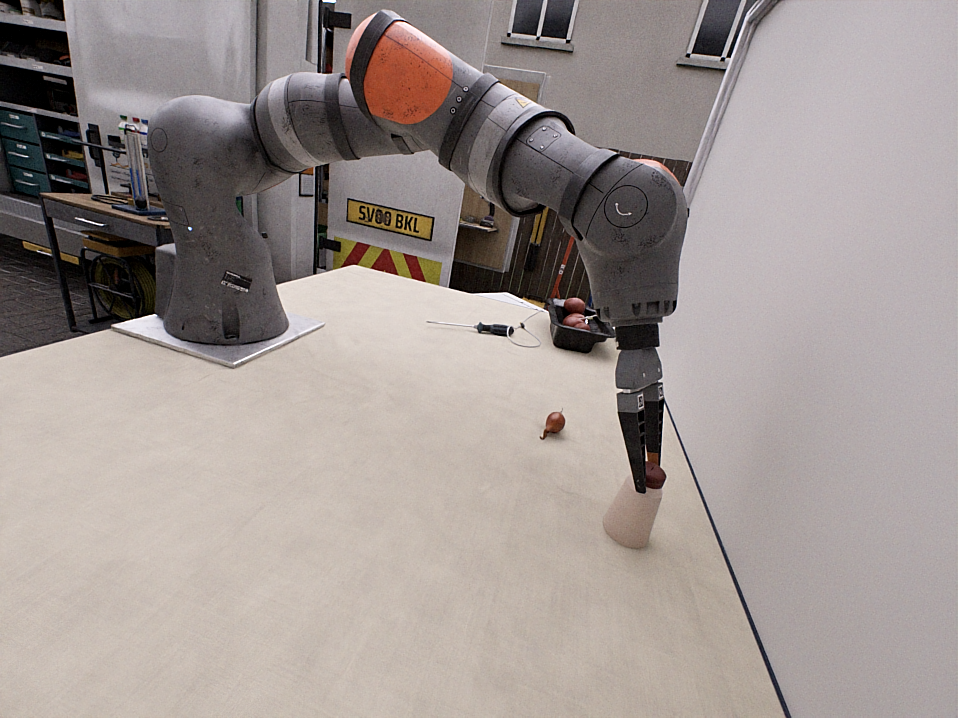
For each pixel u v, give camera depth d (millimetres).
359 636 375
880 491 350
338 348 922
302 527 471
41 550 394
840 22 642
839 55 617
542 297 4213
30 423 543
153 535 429
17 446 504
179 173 688
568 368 1060
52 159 2867
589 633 417
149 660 330
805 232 576
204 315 797
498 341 1150
